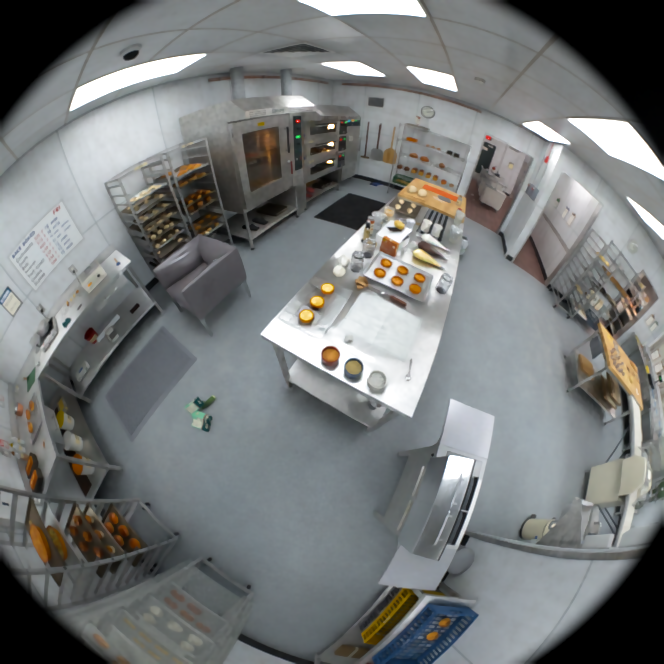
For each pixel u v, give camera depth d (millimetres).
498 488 1395
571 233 2151
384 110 2984
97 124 661
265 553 1201
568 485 1172
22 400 772
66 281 1373
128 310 2173
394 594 848
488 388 1957
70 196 946
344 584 1051
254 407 1873
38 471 503
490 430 1084
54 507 514
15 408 647
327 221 3455
